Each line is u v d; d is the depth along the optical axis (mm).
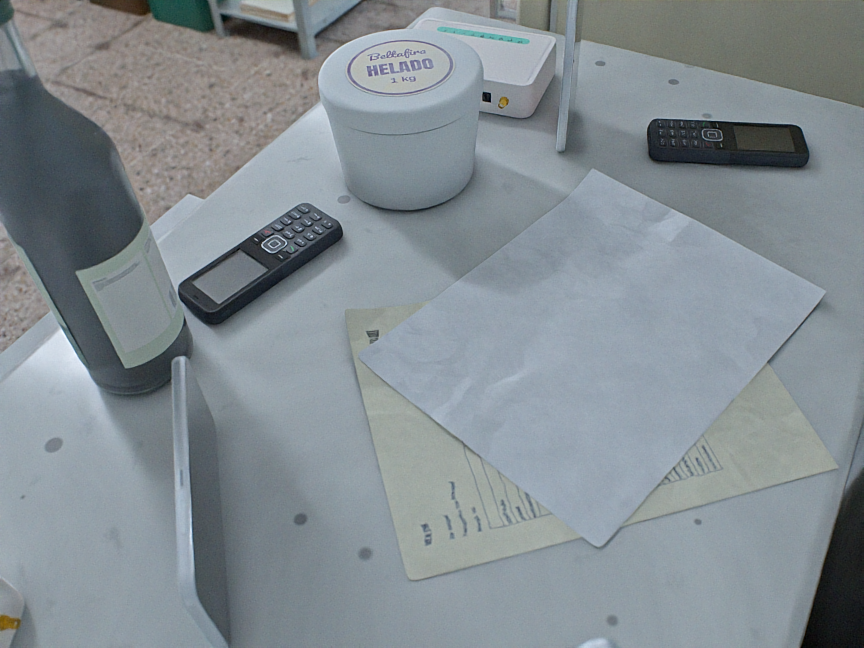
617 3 1038
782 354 556
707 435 514
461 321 591
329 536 480
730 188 680
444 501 492
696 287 601
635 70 814
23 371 582
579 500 487
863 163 695
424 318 594
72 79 2560
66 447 534
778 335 565
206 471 472
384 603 451
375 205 681
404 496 496
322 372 567
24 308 1856
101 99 2465
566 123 696
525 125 757
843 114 746
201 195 2108
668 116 756
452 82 620
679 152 698
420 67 636
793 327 570
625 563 459
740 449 505
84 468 522
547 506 485
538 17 1113
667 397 535
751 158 691
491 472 504
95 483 514
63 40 2747
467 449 516
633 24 1047
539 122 760
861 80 941
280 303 615
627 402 534
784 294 590
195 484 434
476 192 693
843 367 545
